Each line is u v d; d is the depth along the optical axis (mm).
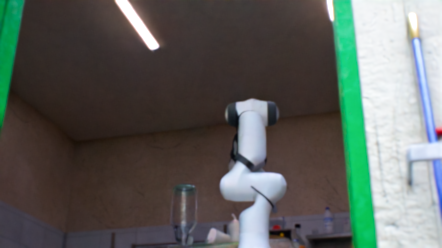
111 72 5407
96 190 6485
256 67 5306
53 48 5048
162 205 6191
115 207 6335
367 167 1306
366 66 1410
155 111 6122
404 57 1393
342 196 5701
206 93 5758
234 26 4733
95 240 6237
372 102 1369
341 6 1493
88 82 5579
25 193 5760
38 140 6084
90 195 6481
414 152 1145
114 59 5202
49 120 6331
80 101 5932
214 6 4497
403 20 1433
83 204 6459
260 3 4459
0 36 1844
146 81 5553
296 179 5900
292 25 4714
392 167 1294
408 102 1345
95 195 6463
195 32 4814
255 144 2333
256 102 2477
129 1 4449
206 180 6168
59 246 6236
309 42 4933
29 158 5892
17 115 5776
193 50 5059
